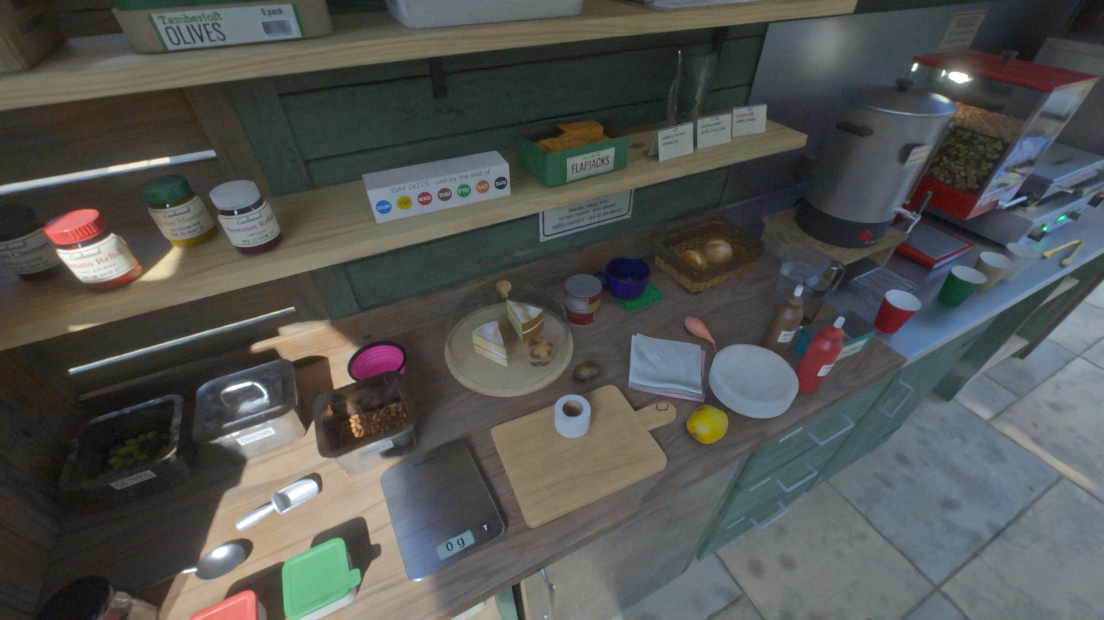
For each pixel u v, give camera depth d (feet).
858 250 4.088
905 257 4.610
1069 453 6.212
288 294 3.254
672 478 2.797
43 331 1.953
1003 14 5.137
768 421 3.111
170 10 1.649
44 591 2.305
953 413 6.736
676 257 4.101
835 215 3.984
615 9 2.496
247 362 3.265
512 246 3.924
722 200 4.806
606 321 3.878
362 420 2.995
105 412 2.994
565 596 3.303
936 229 4.836
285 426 2.855
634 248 4.468
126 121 2.402
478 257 3.827
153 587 2.327
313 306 3.392
